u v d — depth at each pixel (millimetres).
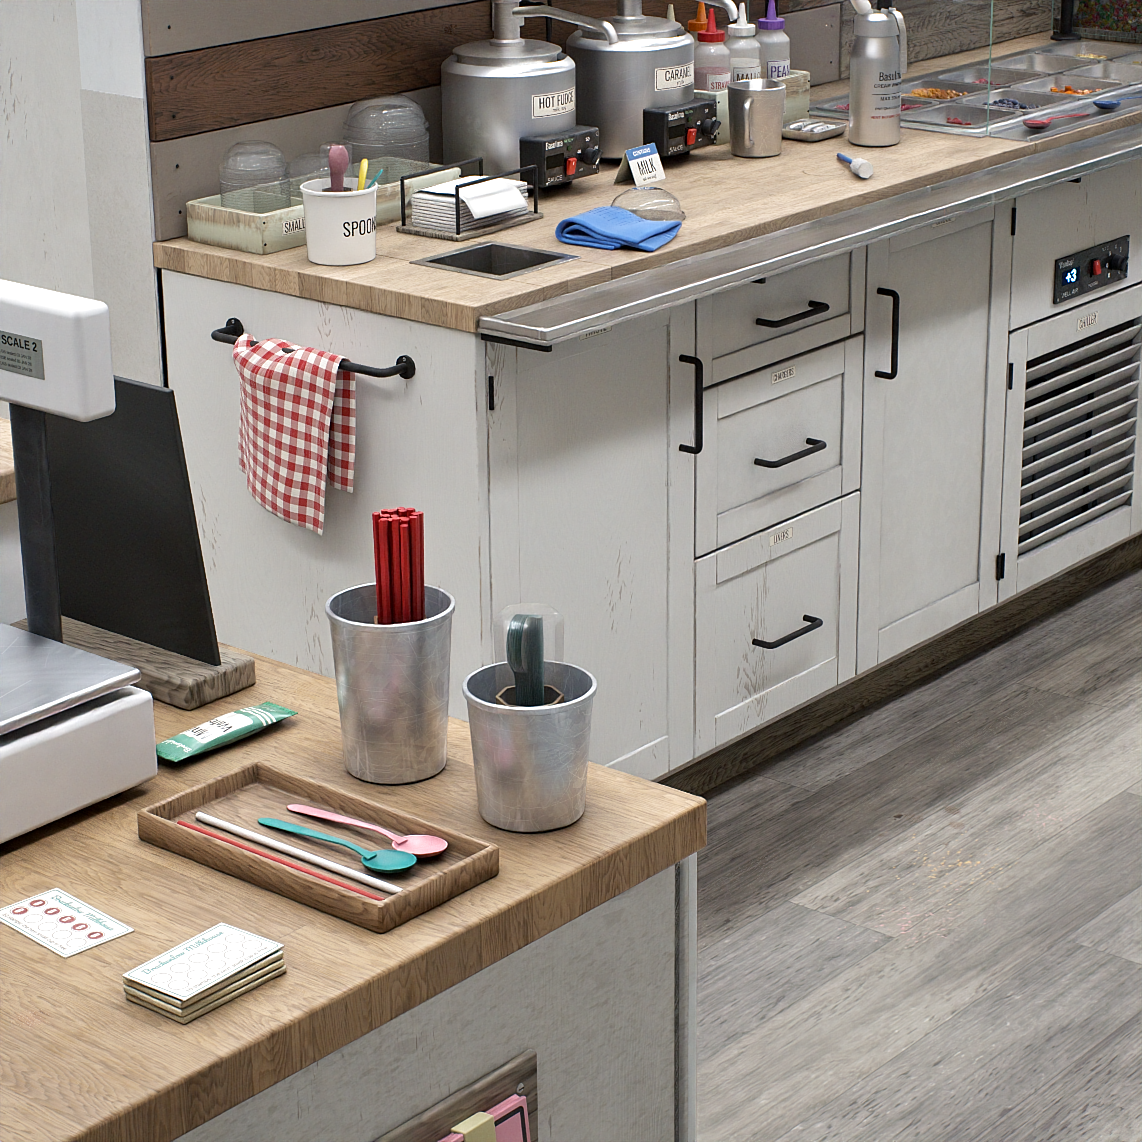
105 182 3896
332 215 3692
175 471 2159
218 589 3980
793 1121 3369
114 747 2013
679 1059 2084
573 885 1927
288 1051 1731
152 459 2172
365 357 3660
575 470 3746
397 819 1965
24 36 3968
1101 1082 3448
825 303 4066
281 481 3725
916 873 4010
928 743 4456
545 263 3711
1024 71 5076
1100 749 4425
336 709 2202
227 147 3923
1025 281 4553
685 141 4311
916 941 3809
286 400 3680
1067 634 4907
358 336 3658
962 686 4683
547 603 3760
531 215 3965
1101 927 3843
